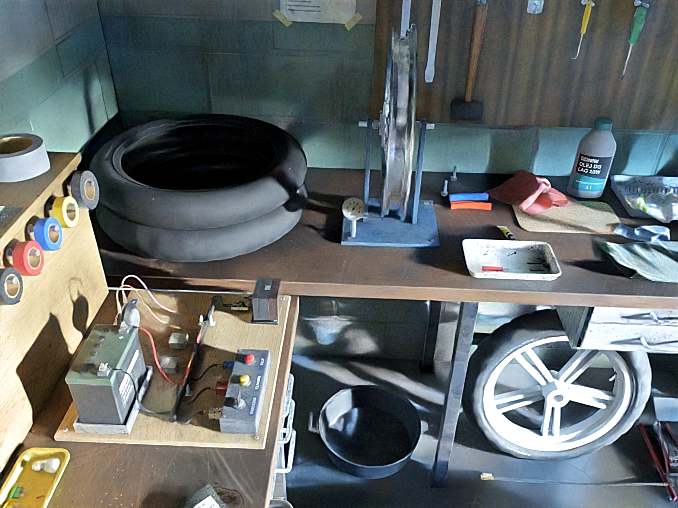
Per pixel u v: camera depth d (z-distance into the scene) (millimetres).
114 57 1800
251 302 1385
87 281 1308
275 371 1210
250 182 1484
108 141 1668
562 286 1479
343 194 1831
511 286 1475
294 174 1564
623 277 1515
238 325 1320
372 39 1742
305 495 1949
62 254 1192
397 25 1701
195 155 1931
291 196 1571
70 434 1076
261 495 999
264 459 1055
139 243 1484
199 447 1073
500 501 1947
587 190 1822
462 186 1888
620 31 1690
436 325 2266
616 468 2059
